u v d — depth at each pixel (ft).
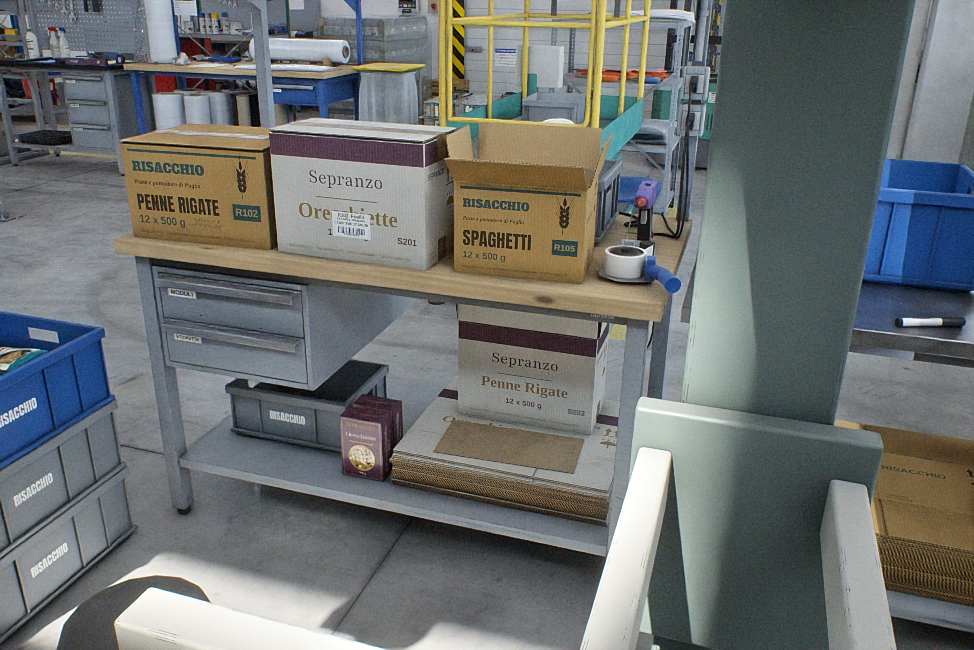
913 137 20.505
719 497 1.650
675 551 1.726
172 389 7.596
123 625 1.360
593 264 6.465
